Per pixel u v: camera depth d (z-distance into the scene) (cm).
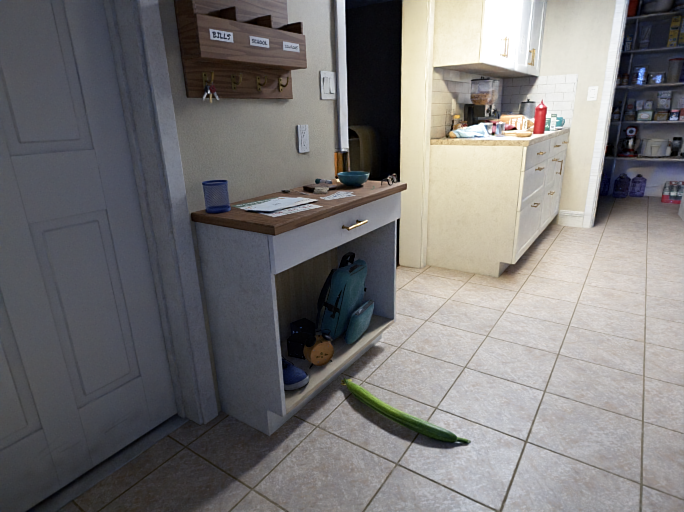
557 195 398.5
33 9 108.8
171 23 126.6
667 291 261.5
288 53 155.1
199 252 147.1
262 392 148.7
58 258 122.5
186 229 140.0
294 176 182.6
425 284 283.8
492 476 133.8
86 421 136.3
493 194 277.8
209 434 155.4
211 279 147.4
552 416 158.9
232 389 159.0
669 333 213.7
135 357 148.1
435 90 285.8
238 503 127.4
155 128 127.5
